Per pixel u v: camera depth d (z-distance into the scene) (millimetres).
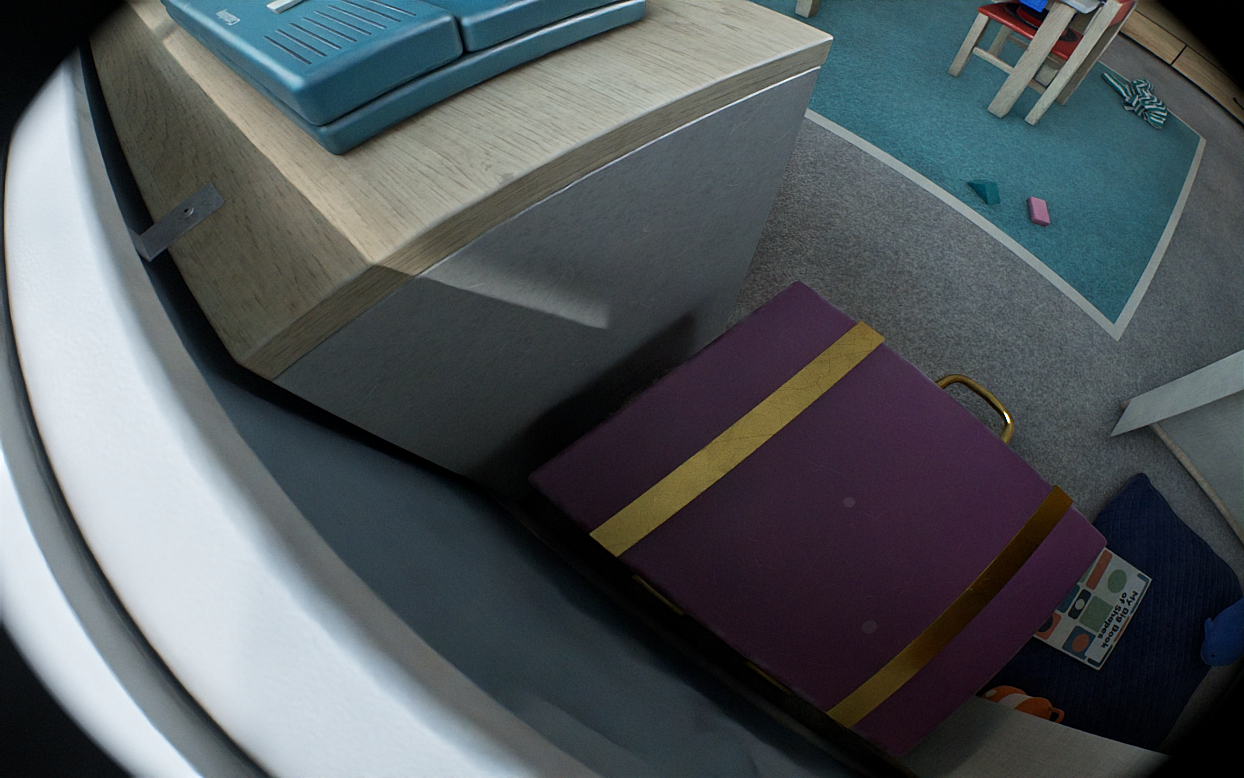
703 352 550
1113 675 710
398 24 203
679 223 409
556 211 293
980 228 1056
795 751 493
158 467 77
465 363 370
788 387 537
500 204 256
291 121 266
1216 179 1217
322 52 197
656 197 352
